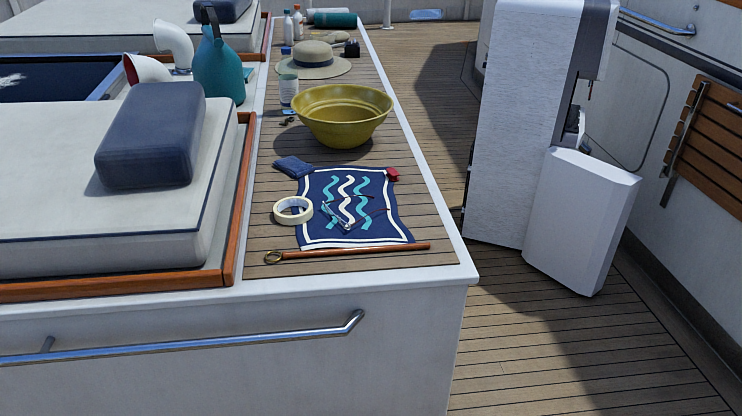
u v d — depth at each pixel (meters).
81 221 1.014
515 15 1.641
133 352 1.012
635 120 2.015
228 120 1.467
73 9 2.533
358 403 1.309
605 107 2.212
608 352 1.683
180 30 2.044
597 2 1.577
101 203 1.070
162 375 1.148
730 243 1.597
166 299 1.011
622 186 1.610
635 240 2.065
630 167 2.064
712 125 1.594
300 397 1.262
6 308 0.979
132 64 1.702
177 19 2.411
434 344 1.219
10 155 1.239
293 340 1.057
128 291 1.014
